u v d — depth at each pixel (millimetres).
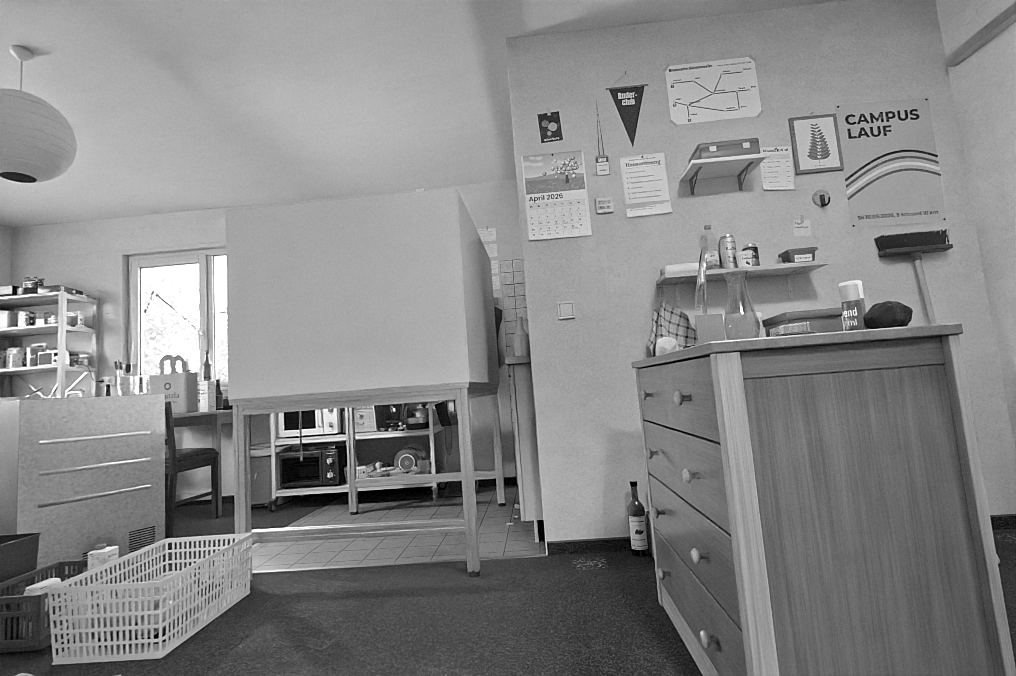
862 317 1050
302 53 2557
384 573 2212
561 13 2415
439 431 4120
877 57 2436
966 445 948
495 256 4240
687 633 1403
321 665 1476
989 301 2288
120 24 2281
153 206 4293
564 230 2439
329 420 3774
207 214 4428
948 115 2388
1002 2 2117
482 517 3064
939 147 2375
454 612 1766
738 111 2447
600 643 1483
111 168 3587
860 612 948
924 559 951
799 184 2396
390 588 2033
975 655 929
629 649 1438
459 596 1902
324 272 2255
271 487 3859
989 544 926
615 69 2507
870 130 2399
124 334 4393
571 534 2295
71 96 2760
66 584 1683
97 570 1804
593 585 1911
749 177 2413
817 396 991
